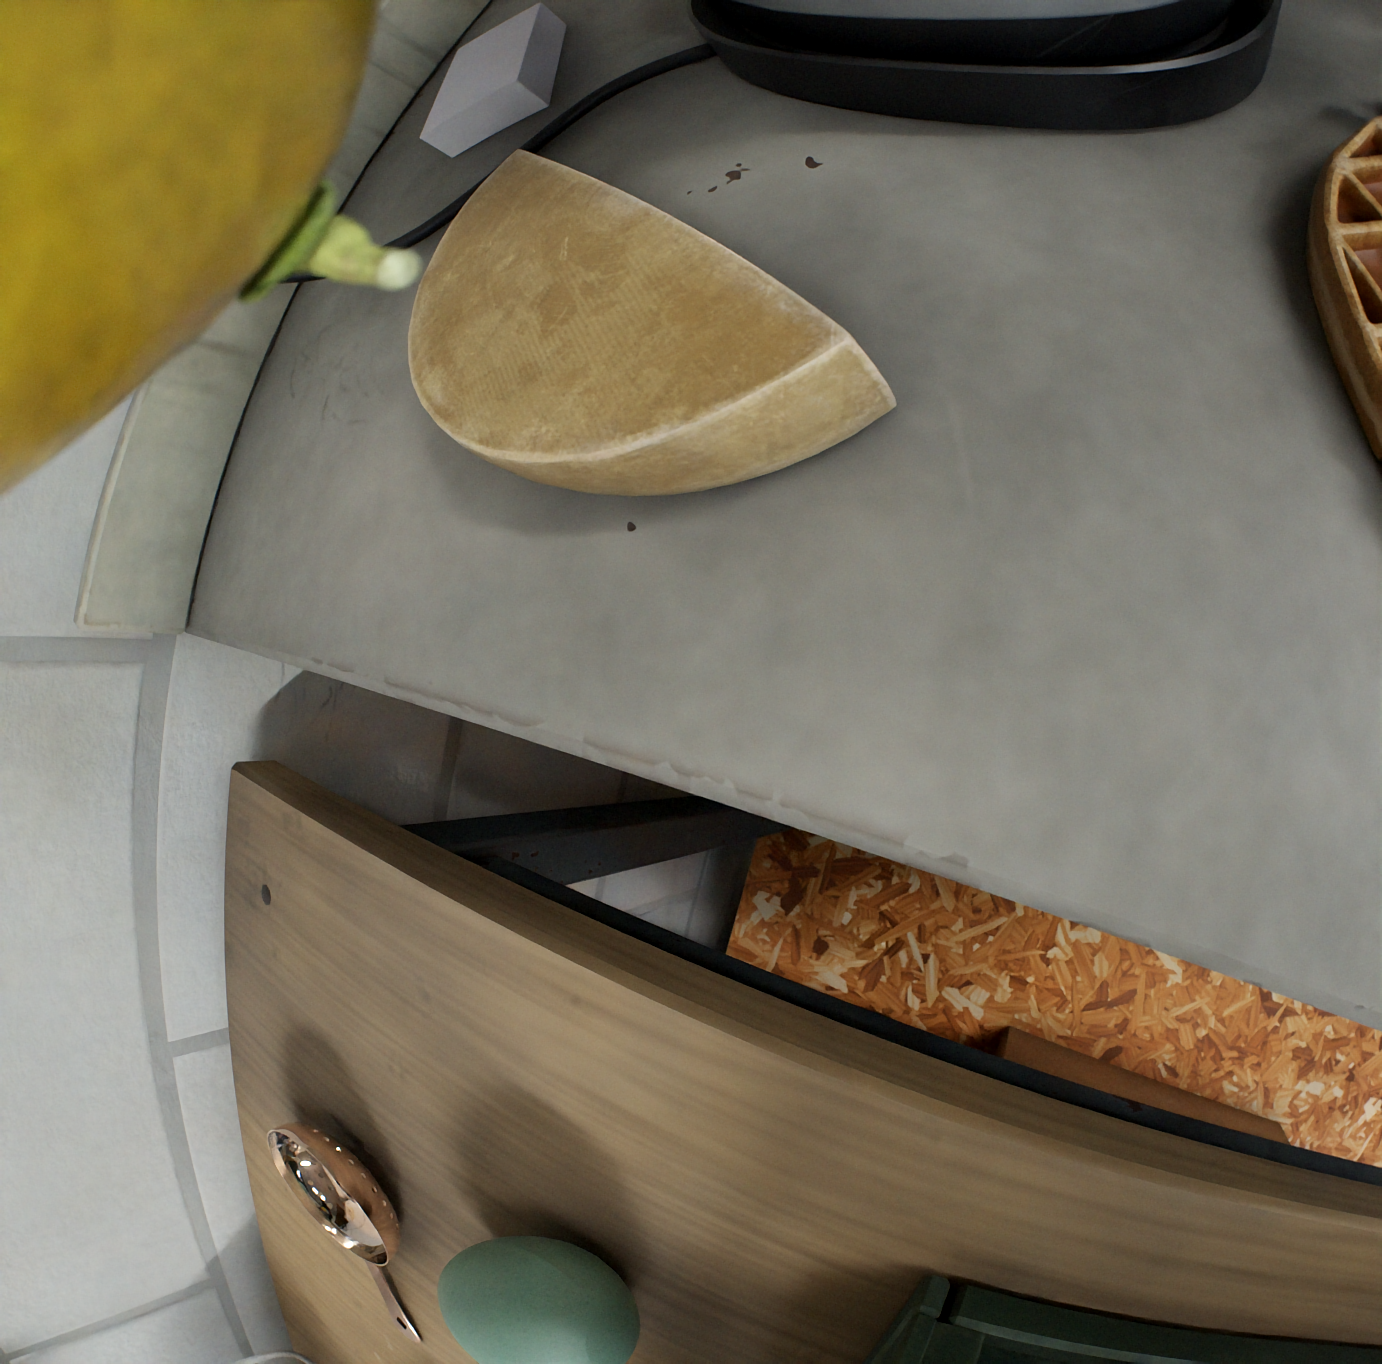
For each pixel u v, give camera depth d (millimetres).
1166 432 89
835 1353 173
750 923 875
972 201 97
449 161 171
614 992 200
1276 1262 105
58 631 207
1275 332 70
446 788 479
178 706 283
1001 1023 736
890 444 116
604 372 109
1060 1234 141
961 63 74
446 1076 237
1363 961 77
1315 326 64
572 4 140
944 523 113
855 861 810
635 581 142
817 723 127
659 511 139
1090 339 93
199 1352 324
